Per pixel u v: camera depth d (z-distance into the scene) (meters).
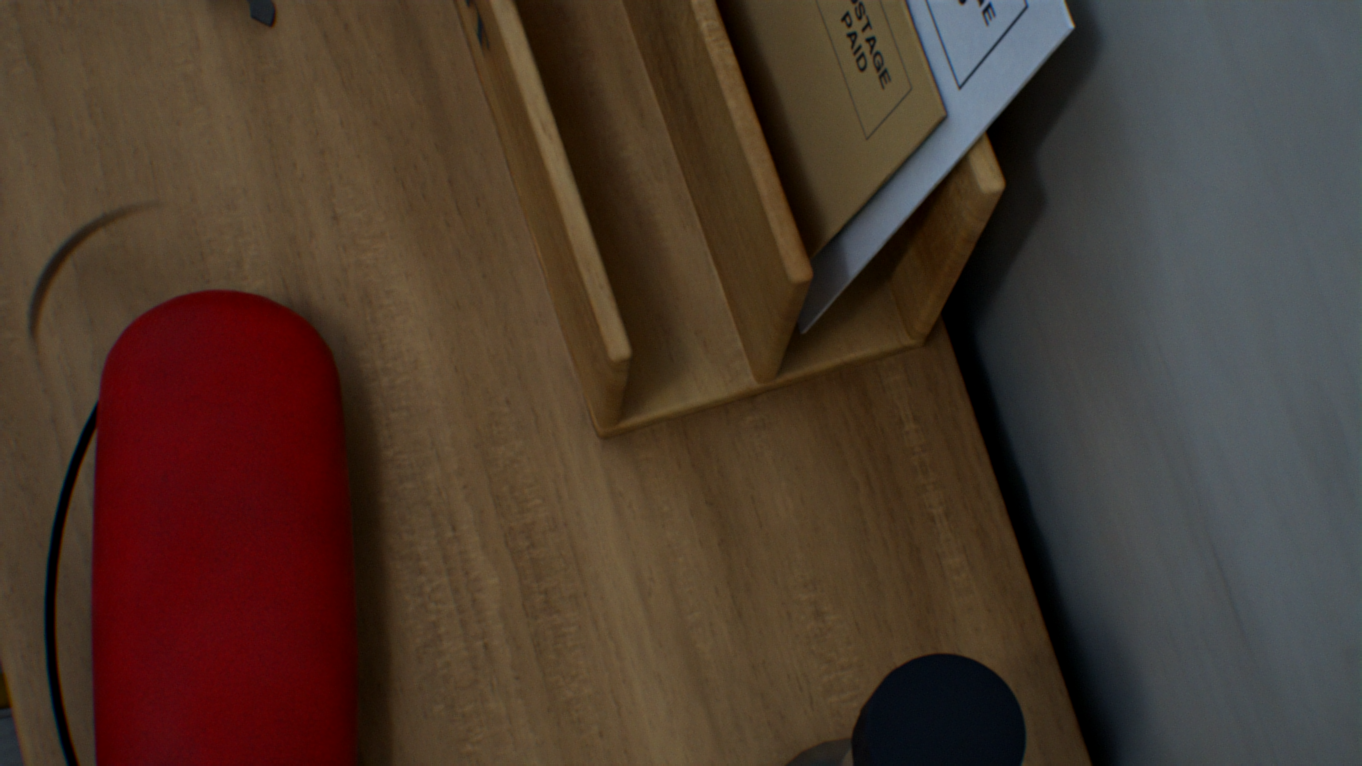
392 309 0.665
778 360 0.641
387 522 0.647
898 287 0.661
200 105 0.677
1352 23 0.445
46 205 0.665
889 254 0.660
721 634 0.646
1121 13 0.550
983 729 0.493
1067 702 0.649
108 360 0.621
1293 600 0.537
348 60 0.685
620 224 0.669
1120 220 0.582
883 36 0.587
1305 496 0.517
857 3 0.595
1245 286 0.520
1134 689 0.658
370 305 0.664
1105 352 0.615
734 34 0.650
